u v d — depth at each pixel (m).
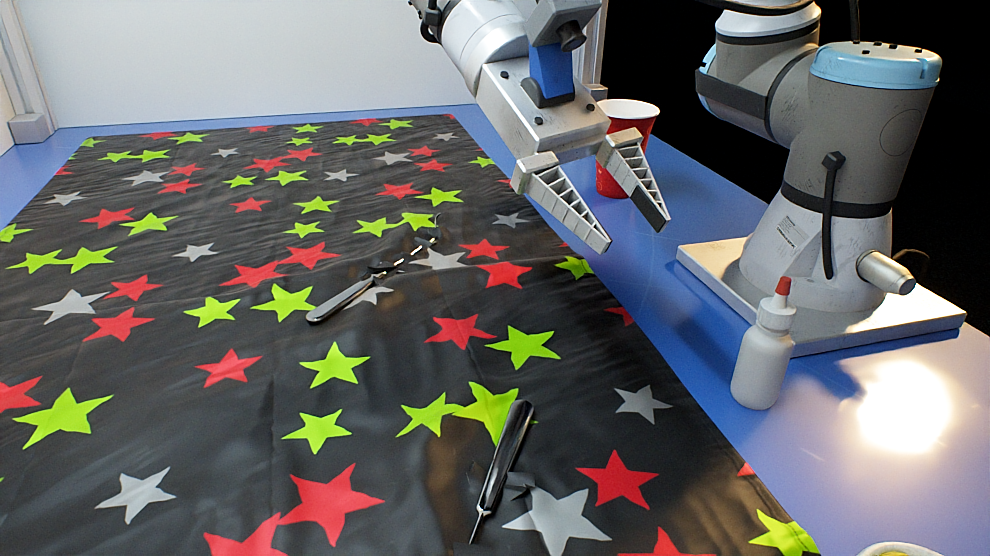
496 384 0.471
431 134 1.029
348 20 1.073
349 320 0.544
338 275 0.611
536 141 0.409
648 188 0.425
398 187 0.825
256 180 0.842
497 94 0.433
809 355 0.520
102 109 1.038
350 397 0.466
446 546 0.349
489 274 0.617
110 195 0.791
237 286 0.602
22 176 0.846
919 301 0.564
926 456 0.423
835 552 0.358
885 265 0.512
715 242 0.662
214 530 0.364
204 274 0.621
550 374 0.491
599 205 0.785
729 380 0.490
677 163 0.924
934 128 4.147
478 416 0.440
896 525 0.374
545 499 0.386
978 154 3.692
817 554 0.354
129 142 0.973
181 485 0.392
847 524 0.374
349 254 0.662
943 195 3.129
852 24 0.557
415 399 0.465
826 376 0.496
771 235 0.567
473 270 0.618
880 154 0.496
